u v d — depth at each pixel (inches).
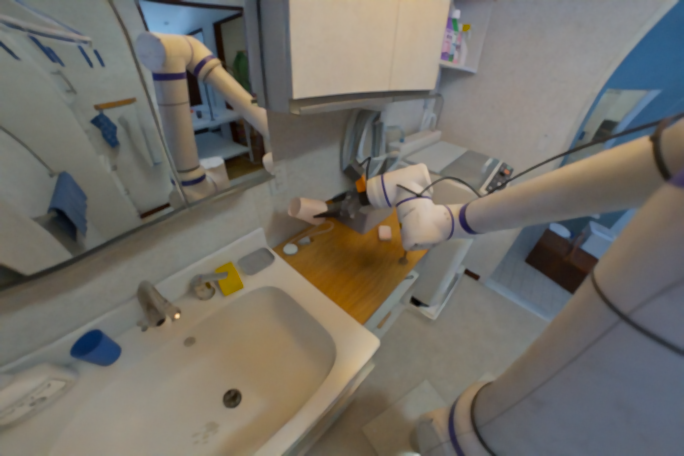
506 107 43.76
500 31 36.76
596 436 5.54
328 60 15.70
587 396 5.43
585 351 5.52
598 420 5.34
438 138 54.00
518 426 7.79
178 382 21.57
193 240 23.71
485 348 52.25
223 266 27.13
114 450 15.44
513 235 55.75
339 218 39.43
